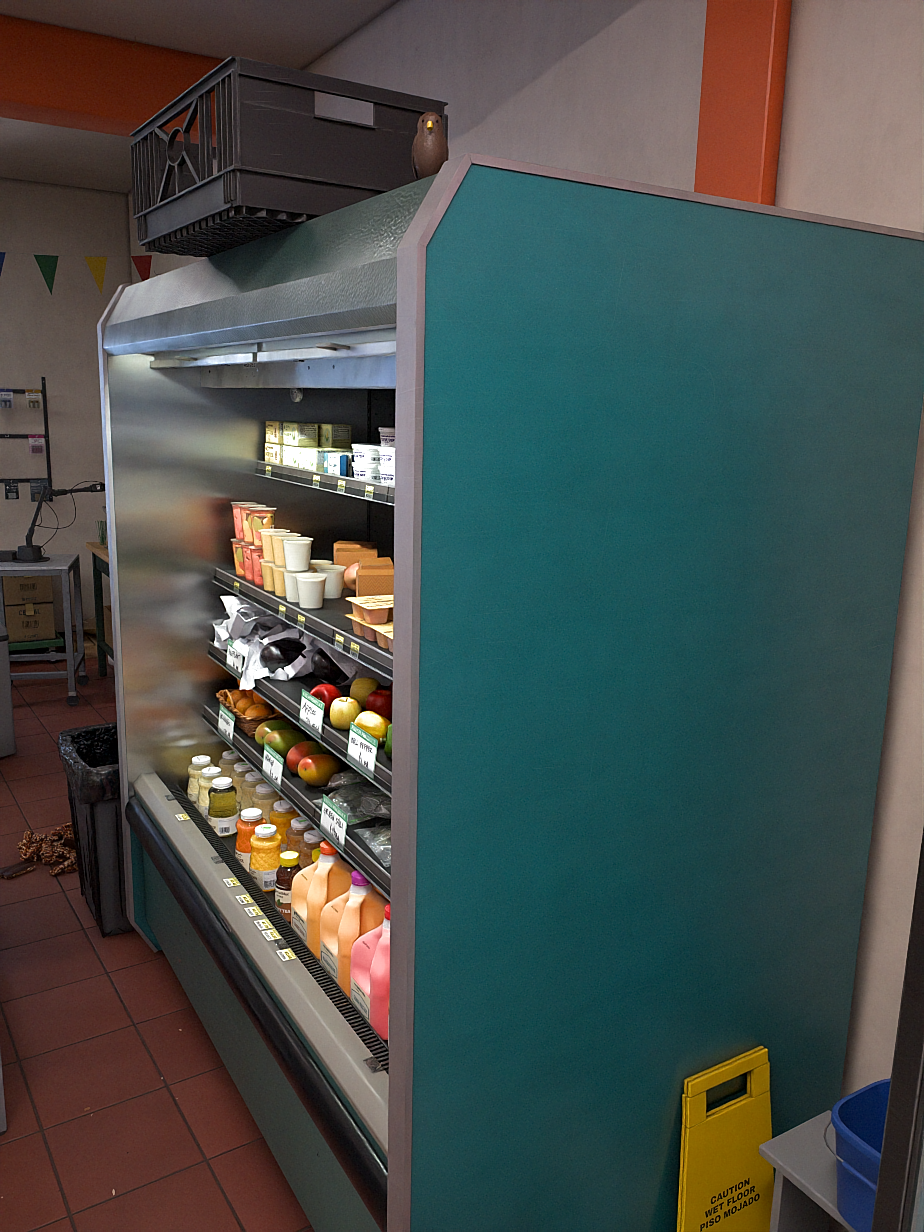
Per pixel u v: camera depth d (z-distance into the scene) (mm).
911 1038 1119
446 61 3177
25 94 3708
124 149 5579
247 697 2985
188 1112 2537
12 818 4250
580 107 2629
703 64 2182
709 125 2183
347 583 2780
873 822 2031
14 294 6574
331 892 2315
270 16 3570
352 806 2396
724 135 2148
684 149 2321
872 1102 1685
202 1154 2400
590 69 2582
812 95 2006
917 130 1819
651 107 2402
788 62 2050
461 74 3108
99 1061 2721
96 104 3837
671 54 2331
